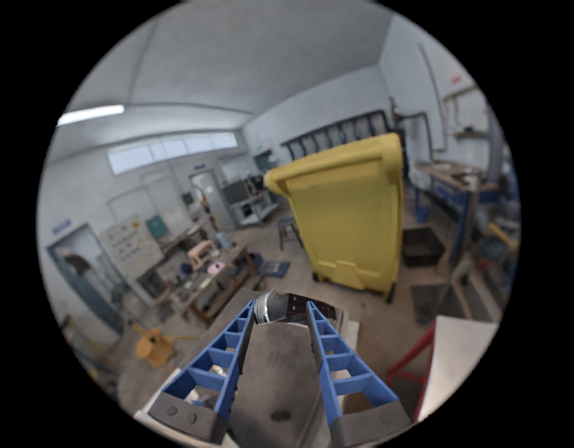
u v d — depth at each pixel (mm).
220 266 1568
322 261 1248
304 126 3680
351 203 777
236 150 4449
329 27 958
